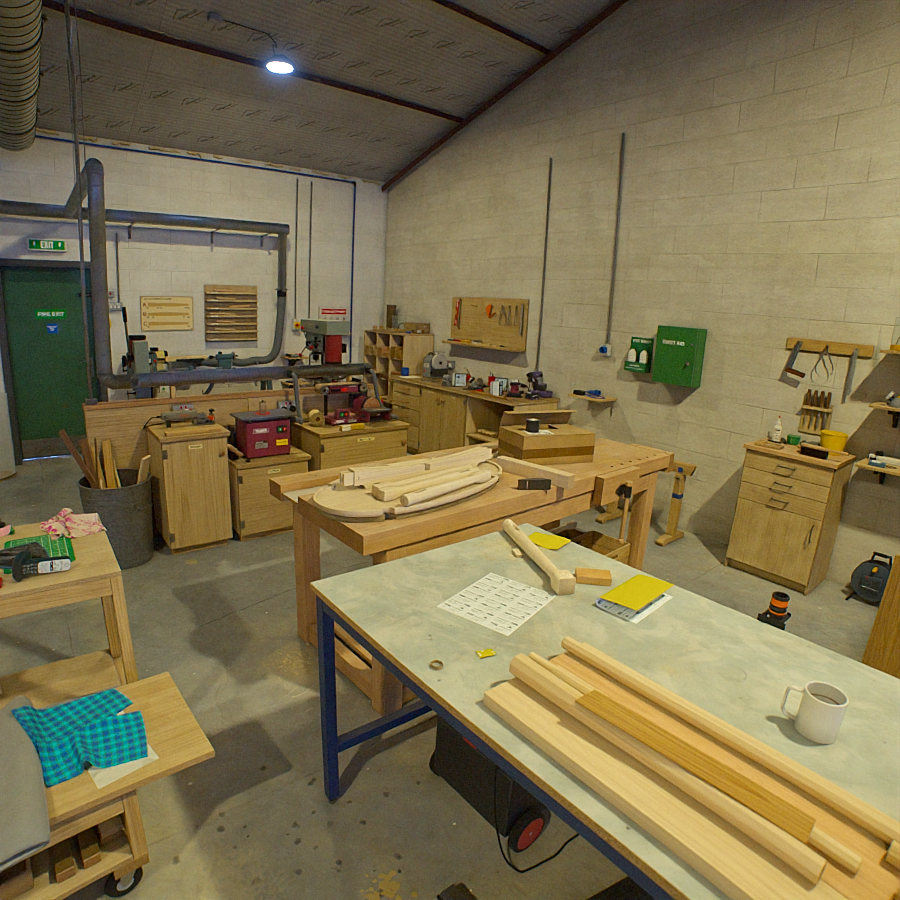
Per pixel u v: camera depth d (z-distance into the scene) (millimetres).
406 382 6406
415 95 5409
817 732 1019
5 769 1317
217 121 5297
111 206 5394
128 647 1804
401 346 6897
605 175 4725
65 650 2545
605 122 4636
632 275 4668
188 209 5873
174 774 1897
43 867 1361
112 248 5497
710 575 3724
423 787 1933
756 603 3337
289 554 3812
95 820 1320
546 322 5494
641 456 3326
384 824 1765
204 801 1796
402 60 4829
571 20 4533
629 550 3441
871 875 736
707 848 772
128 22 3873
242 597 3203
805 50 3361
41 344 5425
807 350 3618
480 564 1820
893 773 950
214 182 5970
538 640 1396
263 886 1517
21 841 1141
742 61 3670
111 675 2151
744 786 848
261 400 4270
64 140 4970
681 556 4030
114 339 5719
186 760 1443
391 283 7497
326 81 4917
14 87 3049
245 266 6424
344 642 2832
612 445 3576
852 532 3521
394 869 1601
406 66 4923
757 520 3633
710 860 753
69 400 5712
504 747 1026
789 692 1182
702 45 3870
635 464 3137
